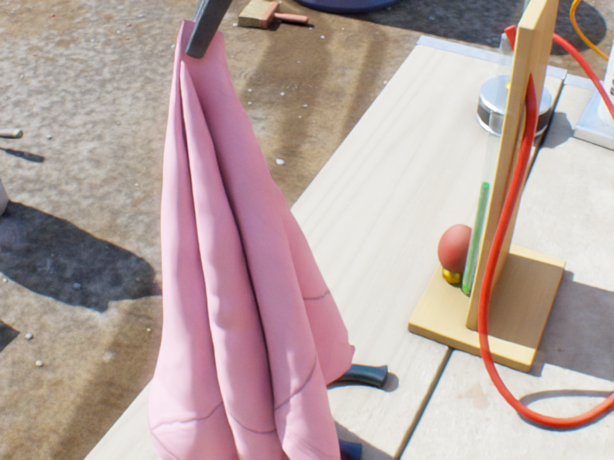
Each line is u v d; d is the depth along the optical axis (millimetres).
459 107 941
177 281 399
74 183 2014
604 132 845
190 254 390
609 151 841
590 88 955
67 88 2433
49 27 2813
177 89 356
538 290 656
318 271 432
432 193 806
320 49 2551
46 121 2276
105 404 1404
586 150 847
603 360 594
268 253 369
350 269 720
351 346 468
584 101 932
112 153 2122
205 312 408
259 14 2710
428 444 546
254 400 410
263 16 2687
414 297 682
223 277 378
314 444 400
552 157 842
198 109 353
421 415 592
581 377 583
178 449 457
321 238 760
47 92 2418
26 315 1612
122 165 2072
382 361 622
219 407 438
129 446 561
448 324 633
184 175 372
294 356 383
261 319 415
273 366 405
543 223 751
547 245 723
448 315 642
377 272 714
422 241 745
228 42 2629
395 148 879
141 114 2282
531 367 599
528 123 495
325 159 2046
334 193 818
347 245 749
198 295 403
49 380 1456
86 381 1454
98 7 2931
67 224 1873
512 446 535
